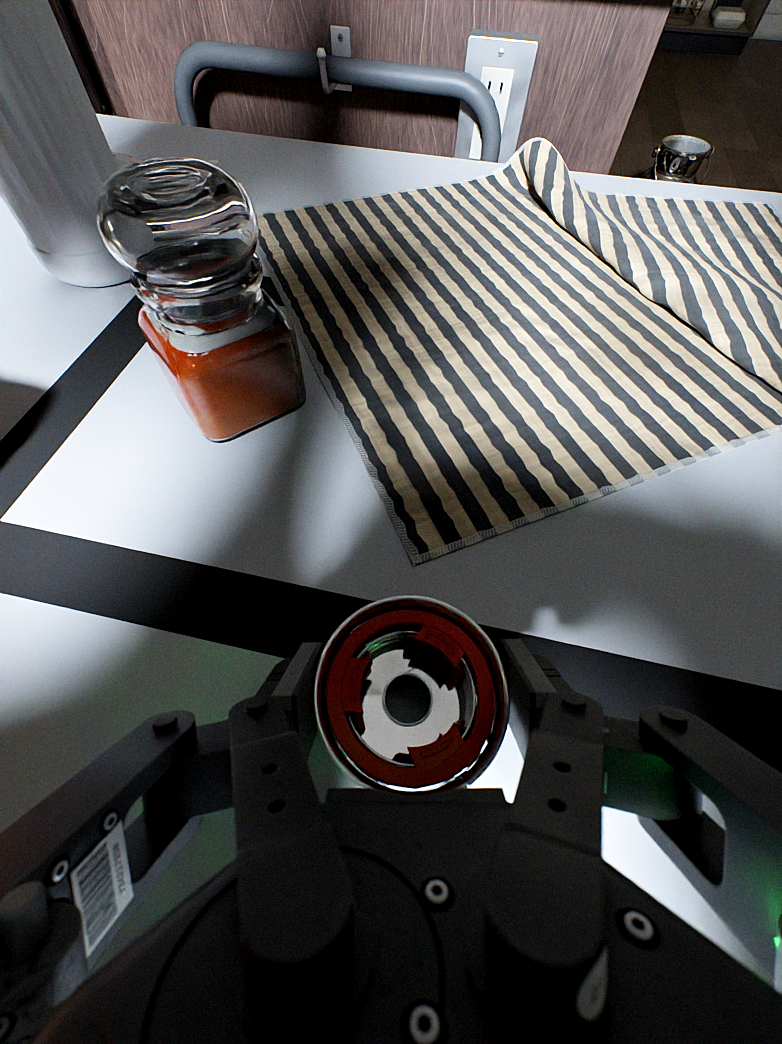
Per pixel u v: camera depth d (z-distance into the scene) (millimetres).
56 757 150
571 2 433
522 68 456
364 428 231
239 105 564
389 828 68
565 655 172
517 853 53
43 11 210
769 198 390
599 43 450
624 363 265
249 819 63
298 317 281
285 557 192
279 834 60
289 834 60
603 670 169
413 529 199
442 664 150
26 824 71
